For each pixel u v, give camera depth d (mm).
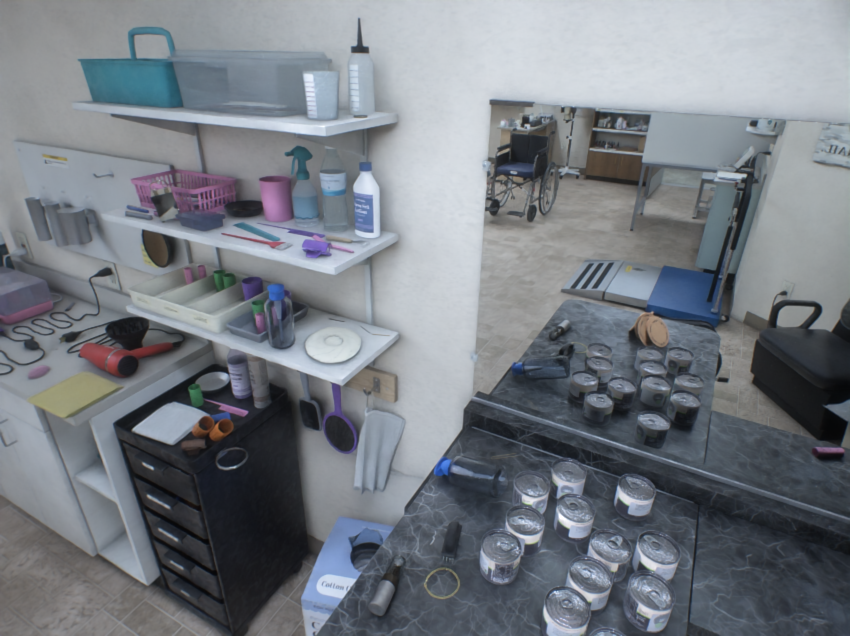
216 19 1331
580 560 961
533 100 1047
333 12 1174
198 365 1862
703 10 866
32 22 1670
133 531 1775
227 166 1514
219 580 1621
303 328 1448
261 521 1729
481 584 980
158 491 1568
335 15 1175
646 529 1099
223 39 1345
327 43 1211
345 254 1172
